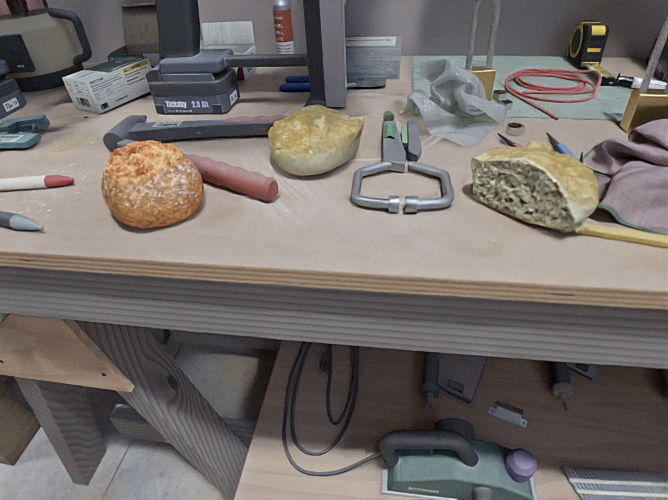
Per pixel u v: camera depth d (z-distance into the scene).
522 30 0.779
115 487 0.972
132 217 0.375
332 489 0.776
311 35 0.557
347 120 0.463
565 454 0.801
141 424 0.926
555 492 0.749
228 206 0.423
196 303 0.406
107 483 0.980
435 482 0.705
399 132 0.544
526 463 0.691
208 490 0.961
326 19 0.542
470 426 0.777
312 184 0.449
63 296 0.431
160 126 0.539
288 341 1.056
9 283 0.432
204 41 0.807
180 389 0.738
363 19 0.807
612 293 0.312
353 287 0.346
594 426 0.841
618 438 0.818
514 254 0.344
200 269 0.359
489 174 0.383
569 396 0.887
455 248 0.354
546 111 0.568
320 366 0.973
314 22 0.546
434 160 0.479
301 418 0.891
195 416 0.764
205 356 1.265
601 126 0.534
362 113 0.601
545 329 0.362
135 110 0.662
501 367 0.965
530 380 0.934
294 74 0.768
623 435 0.822
